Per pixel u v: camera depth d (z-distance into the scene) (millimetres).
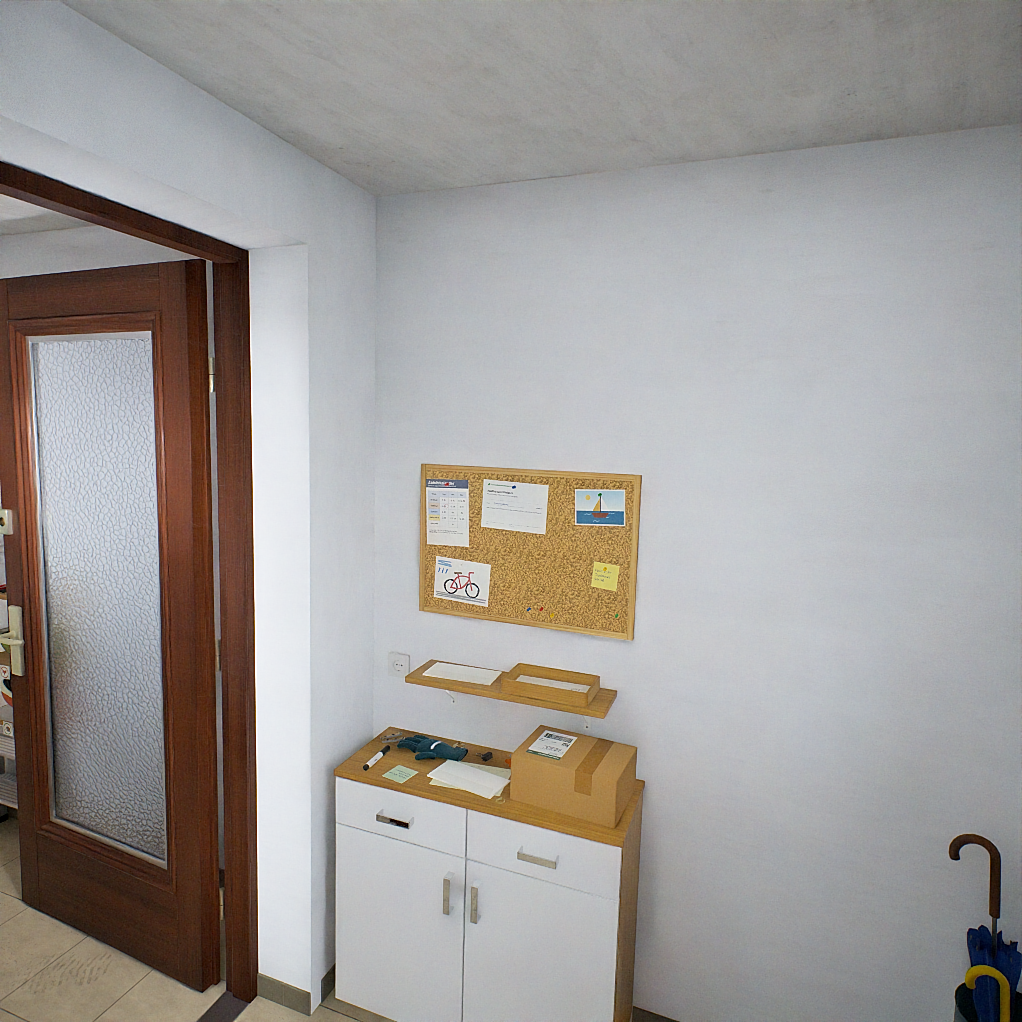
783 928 1855
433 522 2108
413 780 1915
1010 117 1478
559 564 1972
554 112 1504
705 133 1588
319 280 1856
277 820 2034
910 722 1692
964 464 1597
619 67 1313
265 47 1282
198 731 2018
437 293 2043
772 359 1724
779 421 1733
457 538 2083
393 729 2231
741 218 1720
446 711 2173
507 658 2077
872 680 1714
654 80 1357
